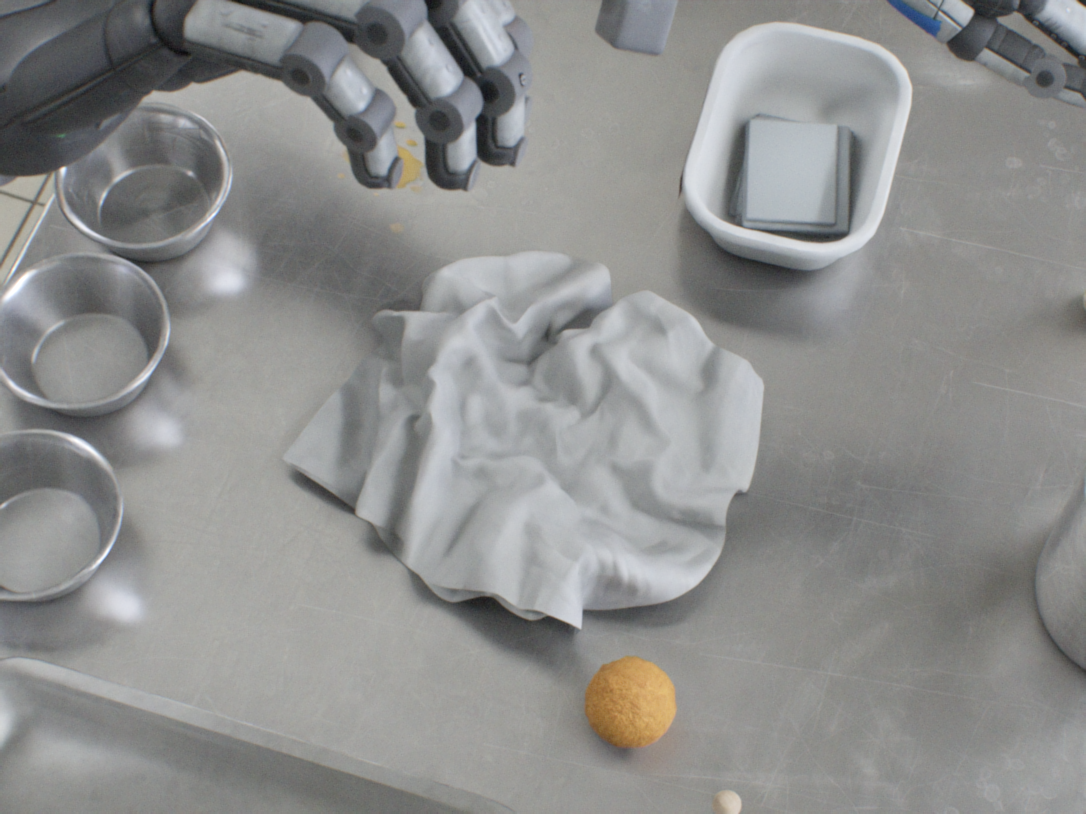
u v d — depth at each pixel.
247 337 1.142
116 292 1.129
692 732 1.052
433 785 1.017
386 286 1.158
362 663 1.064
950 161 1.200
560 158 1.195
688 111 1.211
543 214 1.179
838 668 1.068
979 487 1.113
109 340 1.136
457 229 1.174
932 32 0.906
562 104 1.211
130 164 1.179
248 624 1.072
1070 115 1.214
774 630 1.076
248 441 1.116
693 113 1.210
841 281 1.165
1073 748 1.053
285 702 1.055
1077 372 1.143
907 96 1.157
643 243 1.173
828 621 1.079
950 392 1.137
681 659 1.068
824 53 1.182
